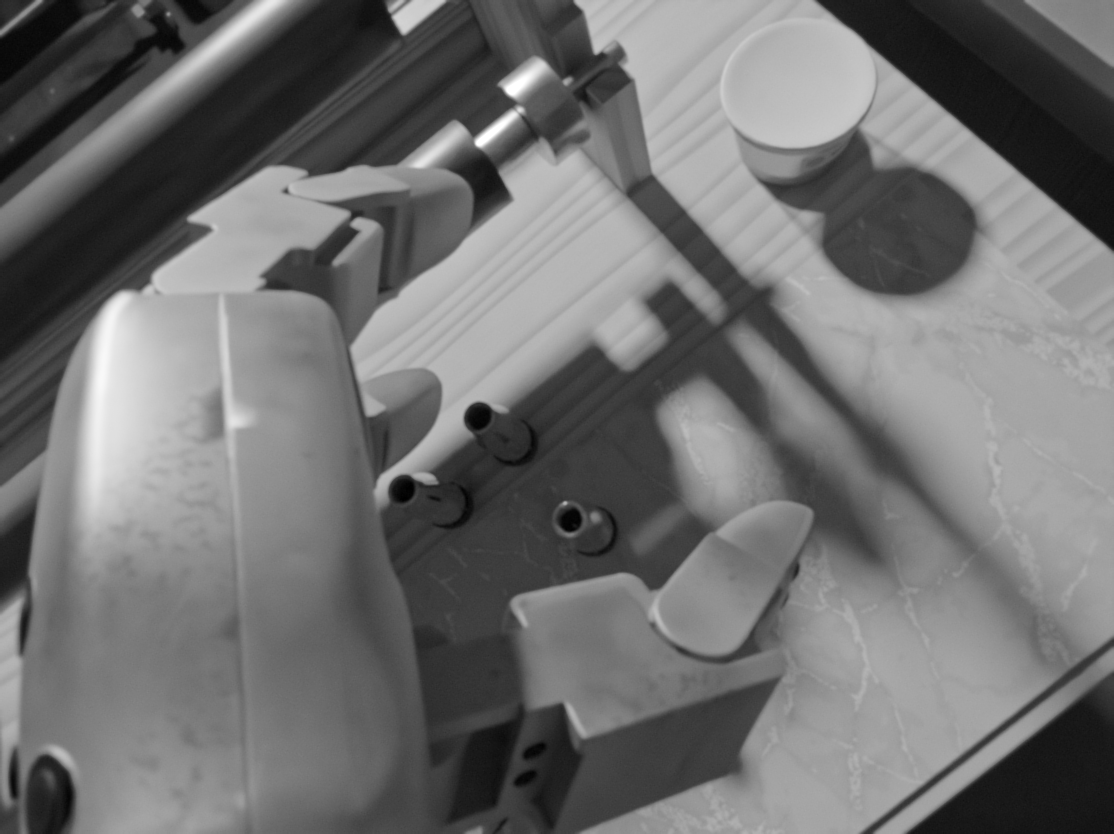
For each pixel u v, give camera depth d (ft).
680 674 0.354
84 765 0.224
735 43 1.594
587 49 1.338
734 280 1.475
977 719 1.212
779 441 1.378
